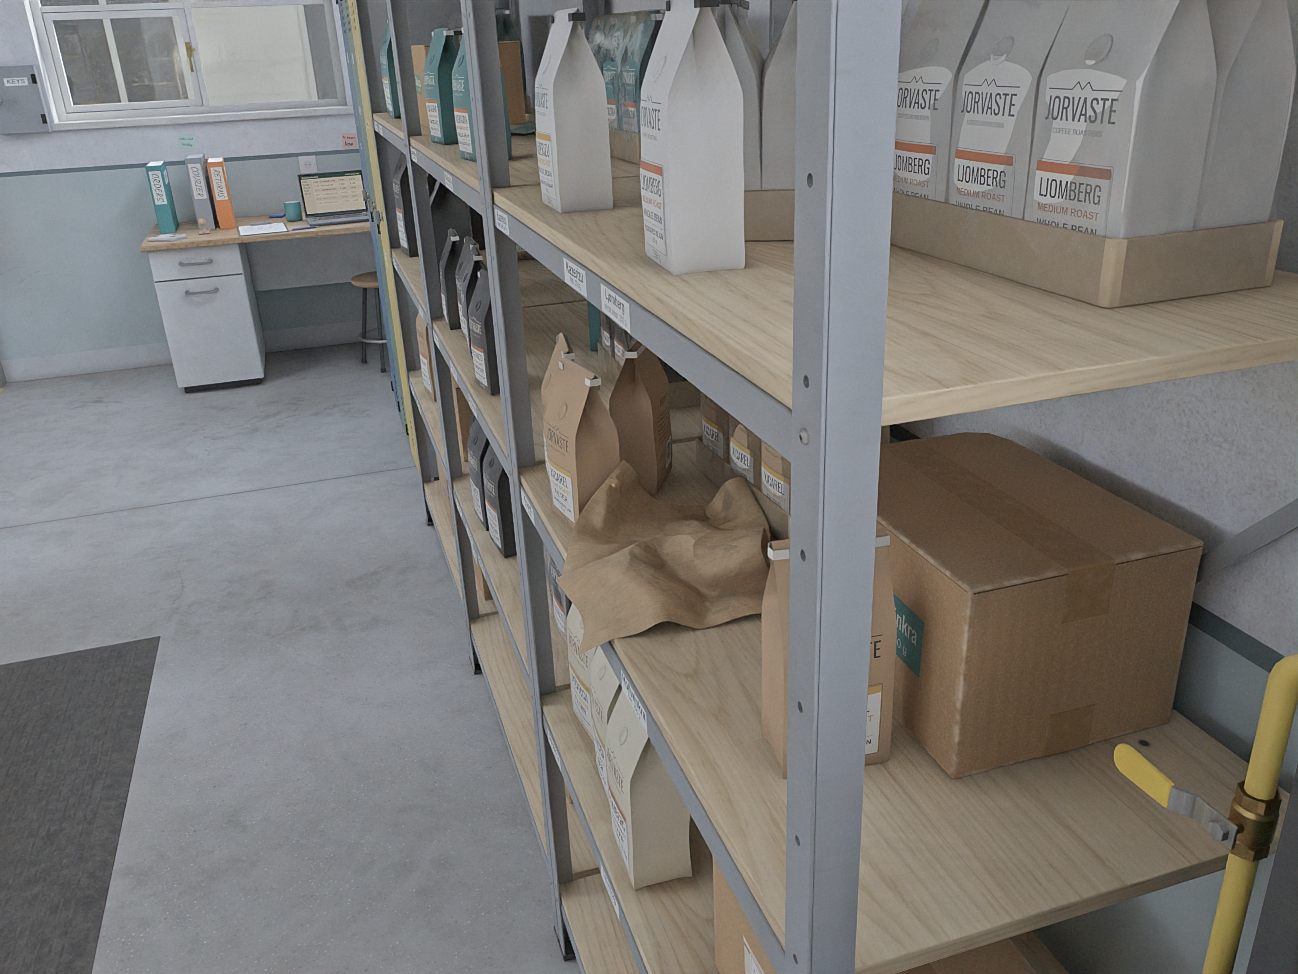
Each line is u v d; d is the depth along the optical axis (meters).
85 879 2.127
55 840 2.236
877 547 0.845
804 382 0.545
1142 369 0.590
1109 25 0.678
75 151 5.235
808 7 0.477
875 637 0.843
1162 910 1.049
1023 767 0.886
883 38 0.470
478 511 2.318
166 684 2.799
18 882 2.127
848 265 0.505
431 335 2.433
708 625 1.116
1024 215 0.766
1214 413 0.888
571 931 1.795
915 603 0.888
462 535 2.660
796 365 0.550
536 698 1.708
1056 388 0.577
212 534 3.665
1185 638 0.961
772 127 0.931
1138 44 0.651
